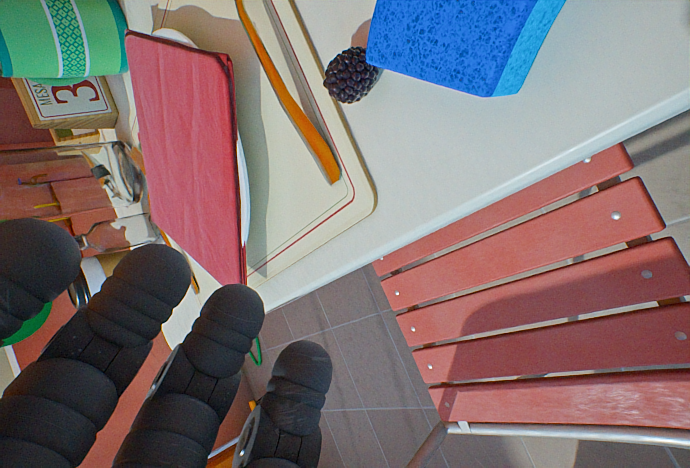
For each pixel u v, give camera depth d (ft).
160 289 0.262
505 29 0.479
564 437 1.839
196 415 0.272
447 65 0.541
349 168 0.838
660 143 2.513
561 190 1.521
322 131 0.870
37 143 7.633
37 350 6.726
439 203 0.715
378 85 0.748
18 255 0.191
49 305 6.468
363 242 0.887
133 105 1.656
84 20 1.425
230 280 1.206
